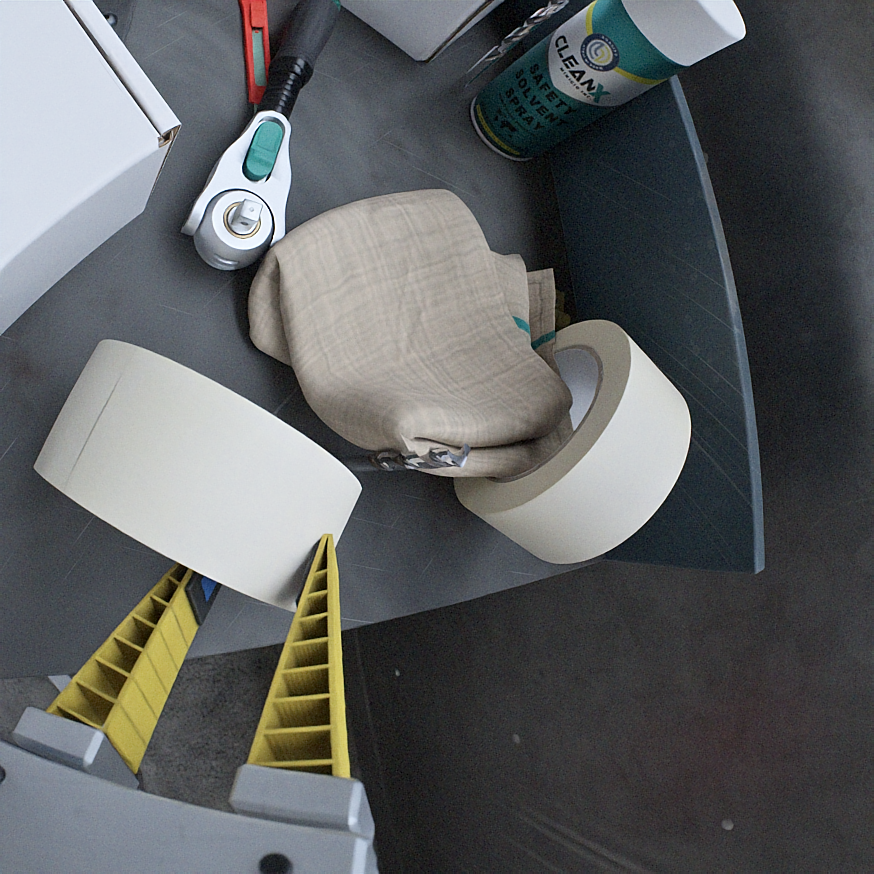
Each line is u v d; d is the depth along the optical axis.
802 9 0.310
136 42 0.245
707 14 0.208
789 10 0.321
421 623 0.956
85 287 0.235
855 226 0.330
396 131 0.329
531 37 0.384
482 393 0.287
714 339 0.297
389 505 0.309
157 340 0.253
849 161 0.321
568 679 0.649
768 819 0.397
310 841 0.083
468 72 0.331
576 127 0.328
